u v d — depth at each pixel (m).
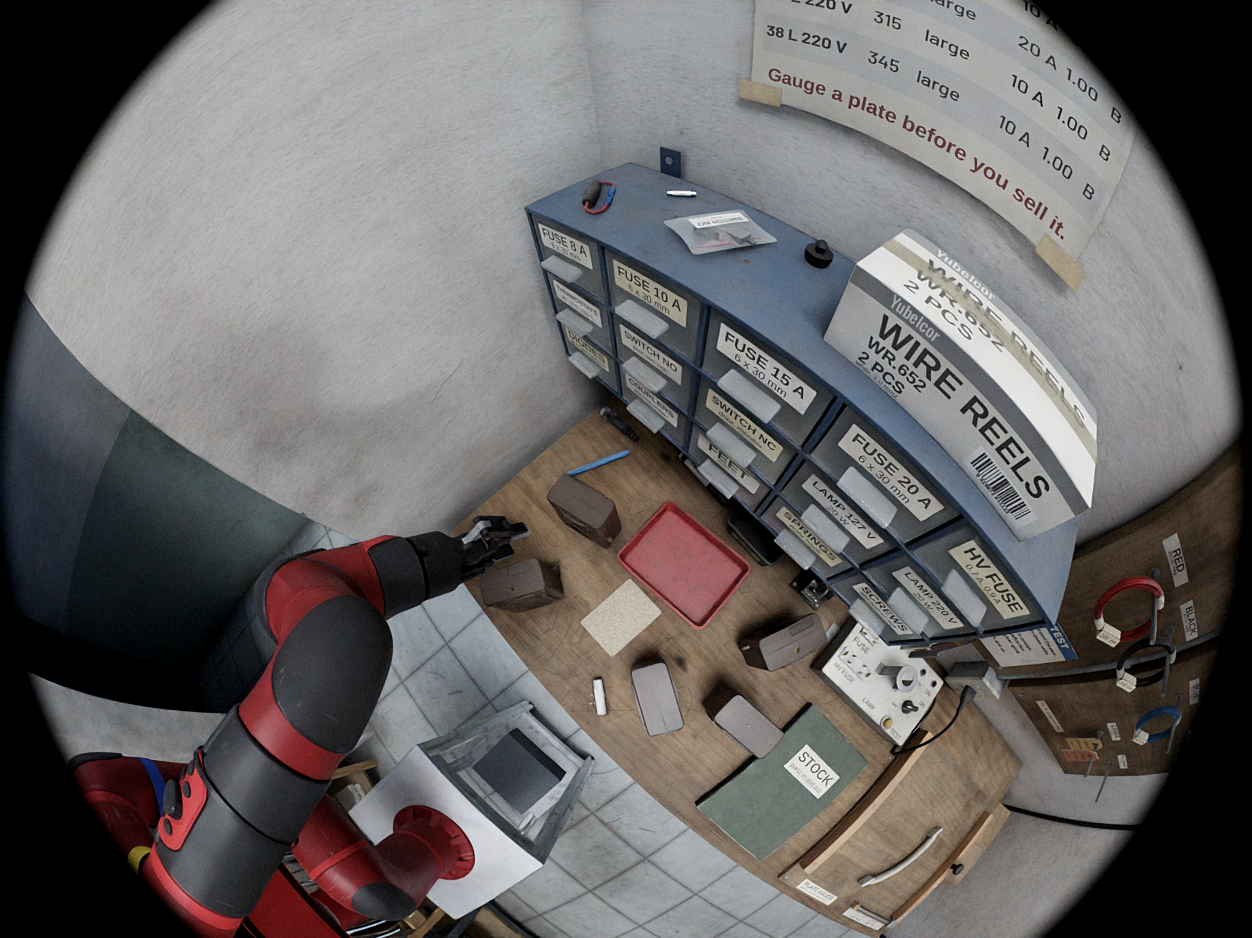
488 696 1.389
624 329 0.392
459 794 0.571
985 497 0.183
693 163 0.330
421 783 0.578
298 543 1.729
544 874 1.023
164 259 0.124
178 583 1.106
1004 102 0.064
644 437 0.796
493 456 0.736
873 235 0.248
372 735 1.294
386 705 1.368
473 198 0.352
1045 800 0.287
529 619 0.664
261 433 0.333
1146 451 0.093
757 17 0.137
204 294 0.186
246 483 0.346
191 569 1.172
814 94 0.176
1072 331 0.134
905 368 0.193
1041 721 0.285
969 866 0.358
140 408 0.169
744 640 0.587
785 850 0.435
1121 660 0.107
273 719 0.130
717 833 0.472
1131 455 0.112
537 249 0.400
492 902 0.932
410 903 0.266
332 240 0.269
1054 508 0.130
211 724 0.533
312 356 0.337
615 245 0.297
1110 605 0.148
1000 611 0.187
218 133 0.091
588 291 0.393
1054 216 0.094
